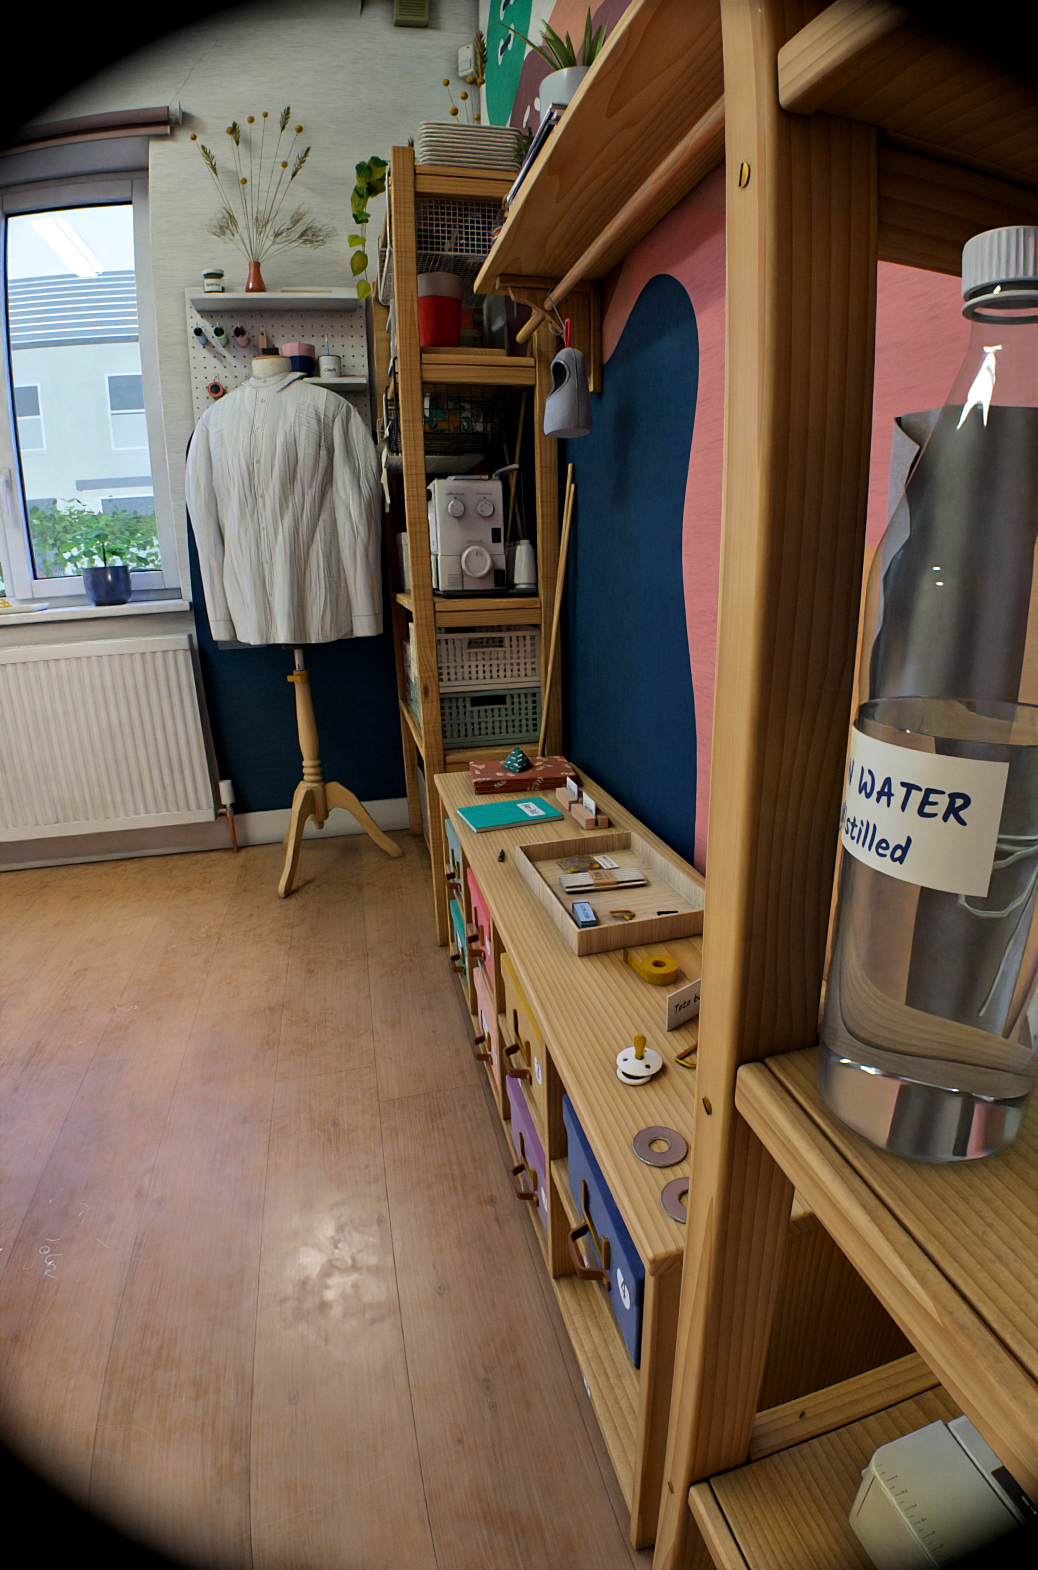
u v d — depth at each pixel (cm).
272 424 190.7
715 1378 40.0
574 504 162.4
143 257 218.7
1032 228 18.9
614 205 101.0
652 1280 52.6
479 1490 72.4
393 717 263.1
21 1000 164.8
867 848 25.2
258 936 196.6
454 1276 99.9
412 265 144.0
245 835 259.2
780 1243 37.6
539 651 181.3
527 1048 95.8
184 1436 75.9
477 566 174.2
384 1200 113.0
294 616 202.3
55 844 241.8
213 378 215.0
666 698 124.8
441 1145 124.6
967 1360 19.2
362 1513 69.3
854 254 23.9
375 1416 80.4
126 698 228.4
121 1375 82.6
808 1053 33.1
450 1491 72.2
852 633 28.1
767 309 23.9
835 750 29.5
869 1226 24.0
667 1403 57.9
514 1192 114.7
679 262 102.8
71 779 230.1
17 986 170.6
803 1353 61.0
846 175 23.0
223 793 246.8
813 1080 31.3
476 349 155.8
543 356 156.3
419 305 153.2
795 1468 43.6
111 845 247.3
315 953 187.7
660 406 115.1
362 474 202.1
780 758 28.9
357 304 220.0
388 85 203.6
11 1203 107.8
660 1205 54.7
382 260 183.5
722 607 29.3
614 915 98.1
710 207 92.3
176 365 213.1
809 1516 40.4
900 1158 26.8
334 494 201.3
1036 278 19.4
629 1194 55.8
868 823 25.0
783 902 30.9
